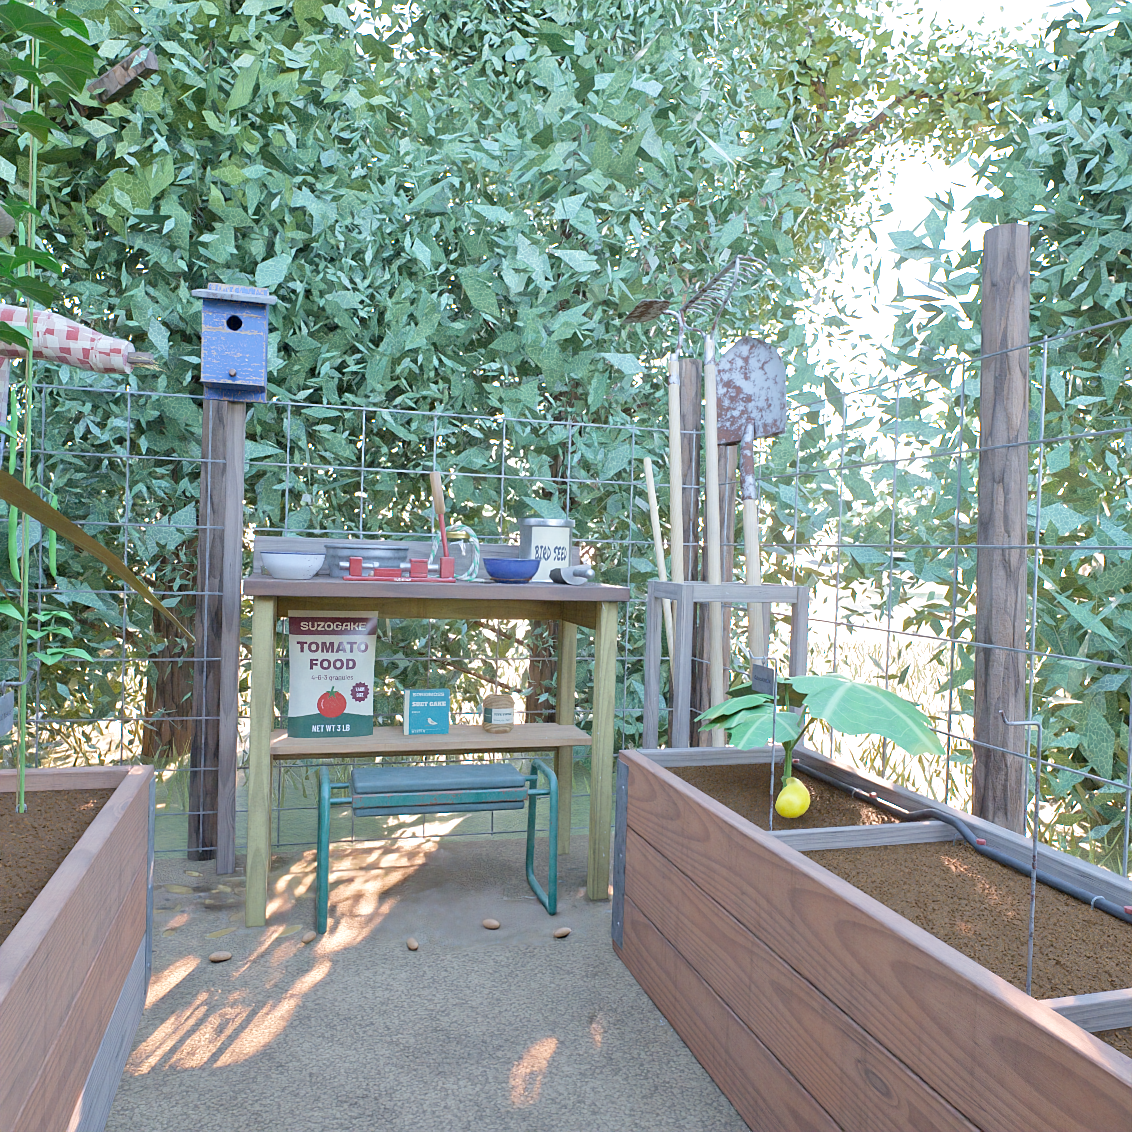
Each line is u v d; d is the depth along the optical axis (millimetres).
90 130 2700
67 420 2863
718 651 2318
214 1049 1623
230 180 2874
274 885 2405
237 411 2447
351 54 4124
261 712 2132
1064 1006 940
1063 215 3339
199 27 3410
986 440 1721
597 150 3317
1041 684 3117
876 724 1626
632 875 1967
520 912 2280
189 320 2892
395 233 3281
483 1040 1682
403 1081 1545
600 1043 1685
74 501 3153
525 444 3787
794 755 2143
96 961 1302
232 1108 1456
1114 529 2621
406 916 2232
